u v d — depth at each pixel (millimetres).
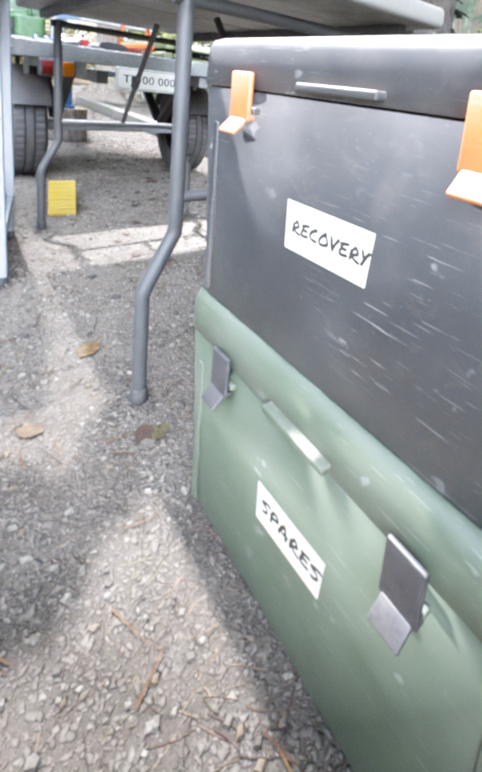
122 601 471
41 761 356
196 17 1152
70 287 1111
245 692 412
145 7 1090
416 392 303
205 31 1471
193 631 453
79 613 456
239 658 436
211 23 1240
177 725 386
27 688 398
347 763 376
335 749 383
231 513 514
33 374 793
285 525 421
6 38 1249
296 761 373
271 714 399
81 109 3165
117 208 1786
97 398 754
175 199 713
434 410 293
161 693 405
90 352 866
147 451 661
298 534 406
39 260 1244
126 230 1554
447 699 286
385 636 290
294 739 386
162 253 720
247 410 466
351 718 366
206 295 536
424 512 291
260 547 466
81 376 803
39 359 835
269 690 415
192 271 1289
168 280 1215
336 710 382
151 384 803
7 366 806
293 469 406
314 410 375
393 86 295
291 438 382
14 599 462
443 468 291
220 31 987
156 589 486
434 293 286
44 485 589
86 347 881
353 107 327
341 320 356
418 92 280
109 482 604
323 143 356
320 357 380
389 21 877
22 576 483
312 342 387
